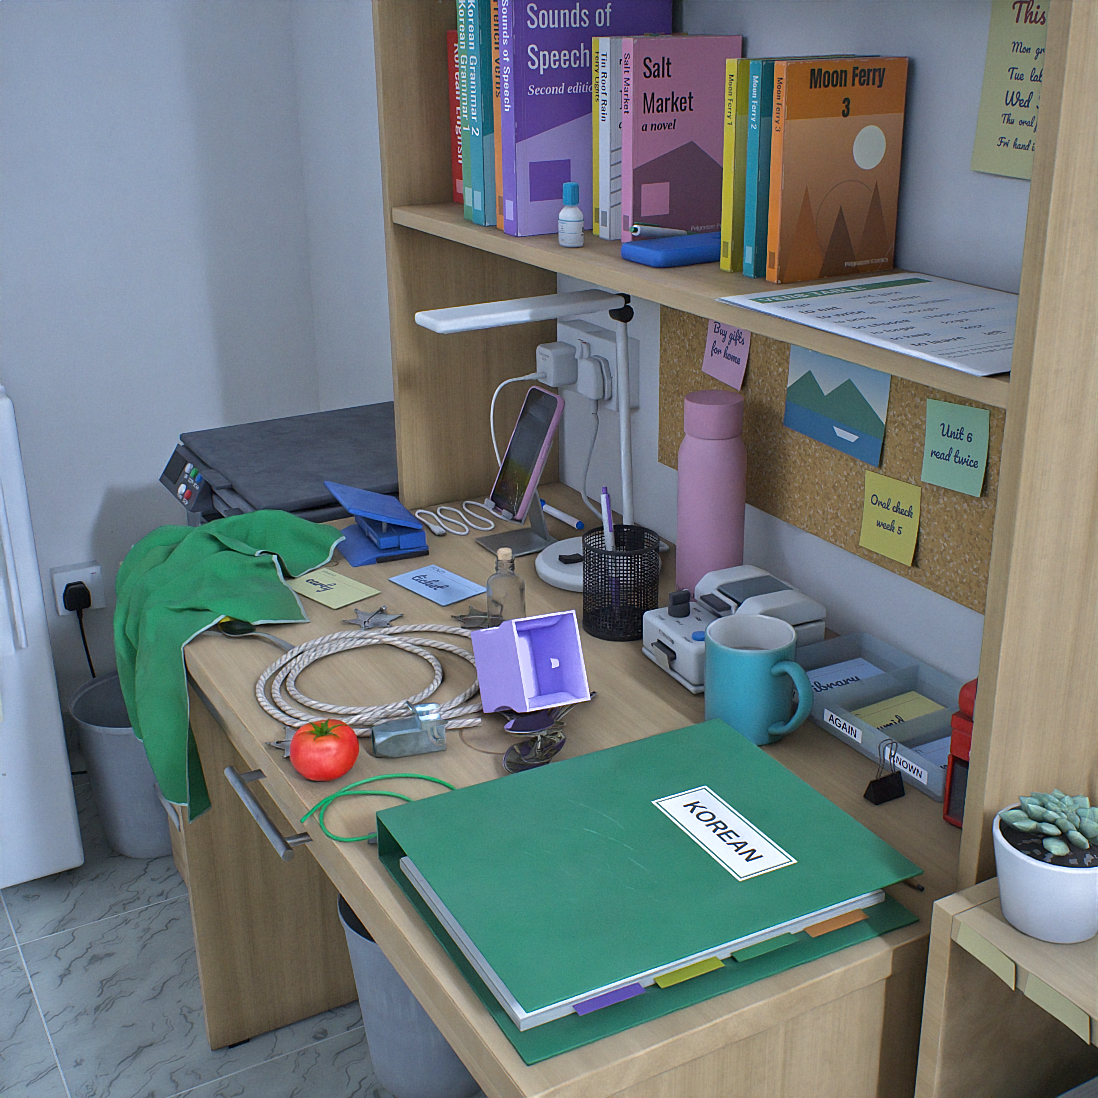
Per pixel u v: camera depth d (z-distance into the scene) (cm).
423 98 168.6
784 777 112.3
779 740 126.6
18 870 227.1
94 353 255.9
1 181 239.5
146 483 268.2
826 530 144.4
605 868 100.9
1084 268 87.1
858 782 119.6
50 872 230.0
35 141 240.1
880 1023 101.5
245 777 135.3
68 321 252.0
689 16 148.7
